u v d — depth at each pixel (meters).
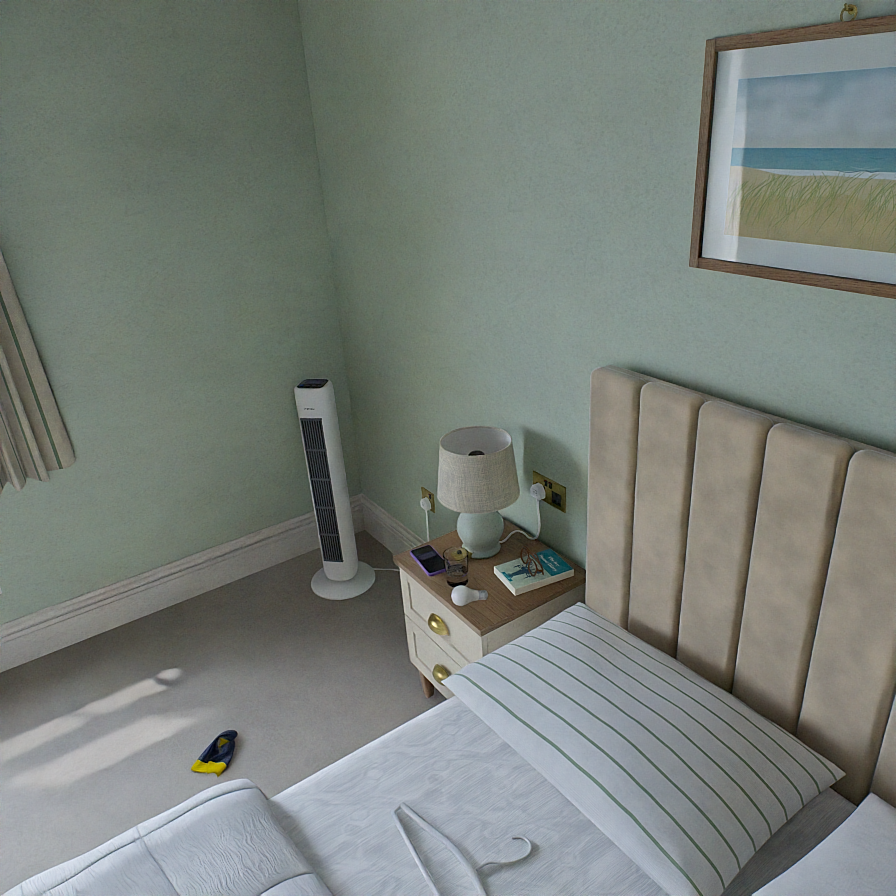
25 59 2.228
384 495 3.267
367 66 2.359
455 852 1.379
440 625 2.125
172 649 2.826
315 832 1.447
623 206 1.653
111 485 2.796
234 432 3.012
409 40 2.133
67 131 2.348
